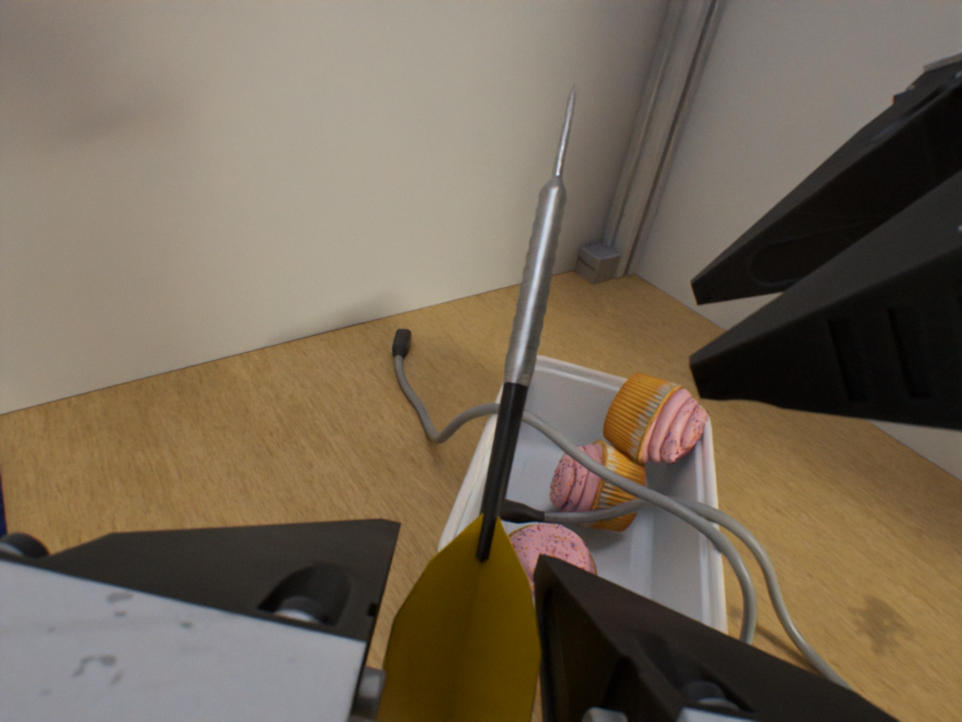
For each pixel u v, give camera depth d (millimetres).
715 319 682
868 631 380
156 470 405
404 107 478
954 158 102
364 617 57
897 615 393
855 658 363
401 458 447
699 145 640
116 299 428
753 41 564
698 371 77
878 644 373
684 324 674
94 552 57
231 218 445
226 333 499
